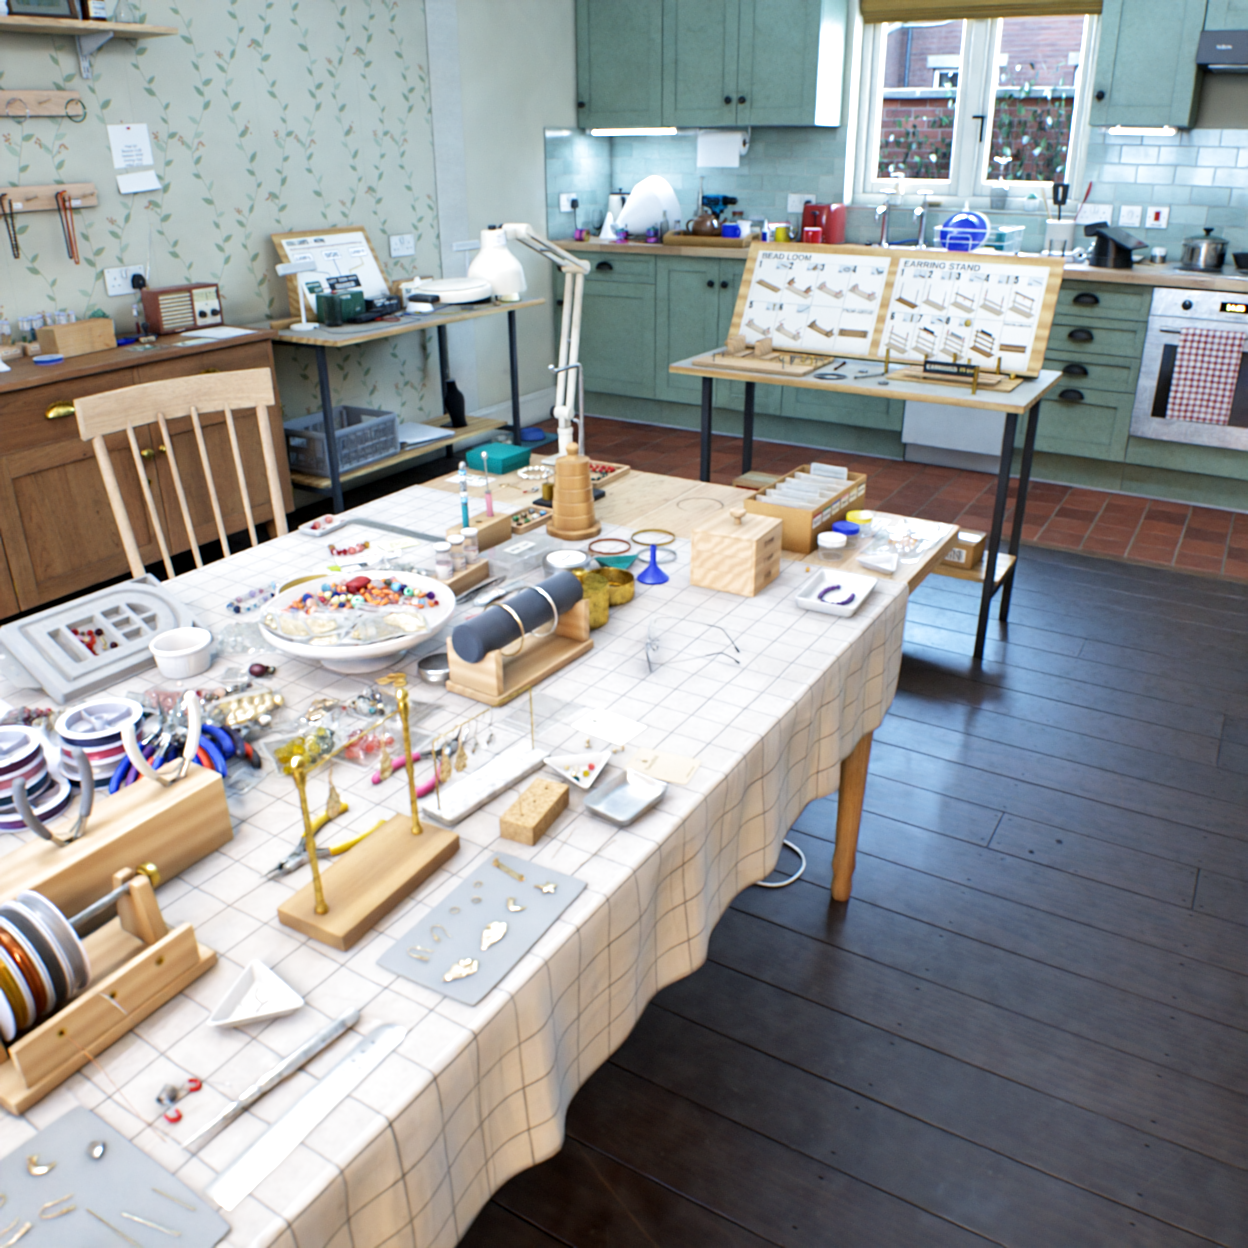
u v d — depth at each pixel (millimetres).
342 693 1229
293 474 3957
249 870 926
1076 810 2288
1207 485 4192
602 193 5625
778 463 4813
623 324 5309
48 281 3195
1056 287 2785
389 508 1860
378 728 1155
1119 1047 1673
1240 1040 1677
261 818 999
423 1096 711
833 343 3069
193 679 1264
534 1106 841
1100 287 4087
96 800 1026
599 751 1108
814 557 1628
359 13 3984
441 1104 730
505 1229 1398
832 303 3085
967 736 2582
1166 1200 1416
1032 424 2958
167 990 774
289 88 3793
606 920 897
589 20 5084
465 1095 762
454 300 1683
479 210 4831
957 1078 1625
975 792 2358
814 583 1498
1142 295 4023
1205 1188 1430
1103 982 1808
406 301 4148
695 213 5290
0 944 696
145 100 3329
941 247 4896
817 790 1347
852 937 1928
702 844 1042
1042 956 1872
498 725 1159
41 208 3107
